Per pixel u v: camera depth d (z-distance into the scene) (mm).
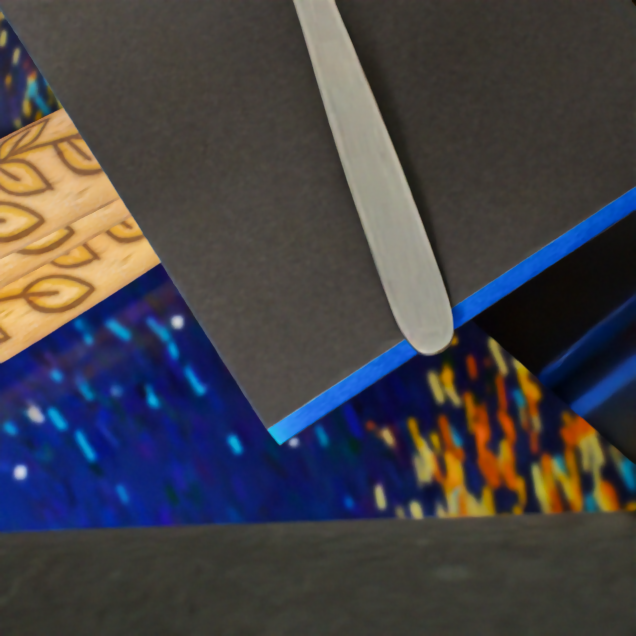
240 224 285
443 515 322
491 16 292
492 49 290
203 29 300
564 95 285
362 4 297
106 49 302
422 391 332
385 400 334
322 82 283
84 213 328
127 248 348
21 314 349
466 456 325
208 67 297
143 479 345
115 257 348
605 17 289
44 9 307
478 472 323
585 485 316
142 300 358
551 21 290
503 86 287
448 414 328
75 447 352
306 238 282
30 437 356
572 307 331
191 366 349
